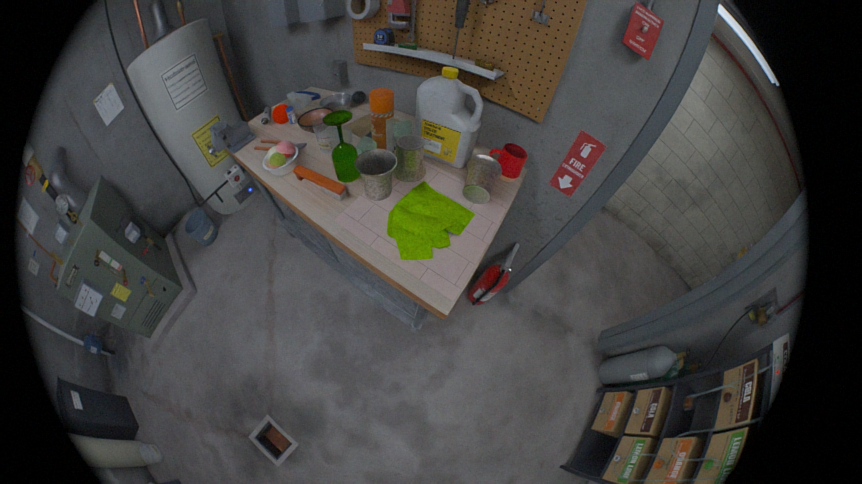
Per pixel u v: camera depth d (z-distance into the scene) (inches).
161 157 43.88
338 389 41.70
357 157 21.62
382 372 44.63
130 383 24.31
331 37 29.15
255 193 67.63
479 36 18.80
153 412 23.45
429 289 19.52
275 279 54.07
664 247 61.23
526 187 31.58
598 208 25.22
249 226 62.15
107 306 19.18
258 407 36.18
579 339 48.49
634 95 13.02
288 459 30.24
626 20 7.90
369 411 39.64
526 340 49.08
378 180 21.47
